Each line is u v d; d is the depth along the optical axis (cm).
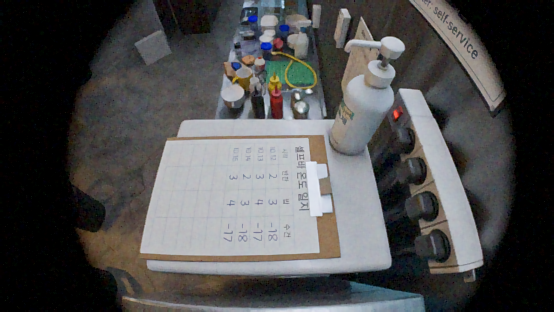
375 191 35.0
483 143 21.7
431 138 26.7
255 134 39.7
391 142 30.1
